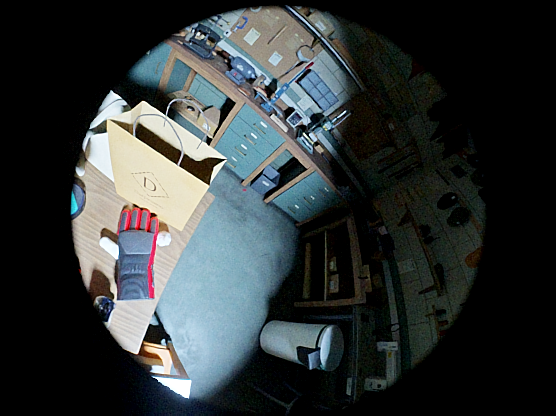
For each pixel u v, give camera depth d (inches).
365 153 70.61
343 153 74.51
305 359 30.30
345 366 45.10
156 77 36.46
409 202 67.50
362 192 89.14
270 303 56.11
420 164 64.50
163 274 15.21
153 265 13.69
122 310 10.13
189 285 39.36
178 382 12.10
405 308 44.27
